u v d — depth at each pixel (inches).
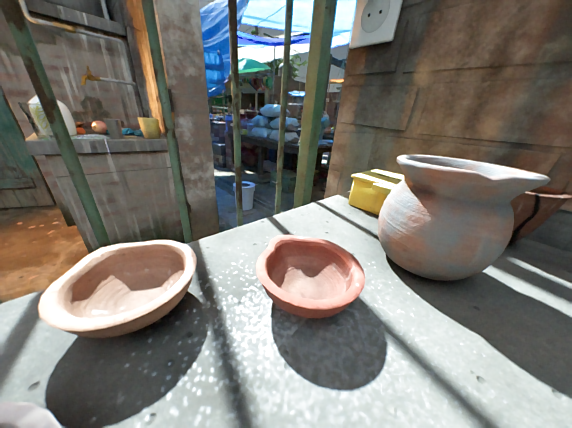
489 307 6.26
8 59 49.03
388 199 7.49
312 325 5.24
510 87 10.58
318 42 14.53
